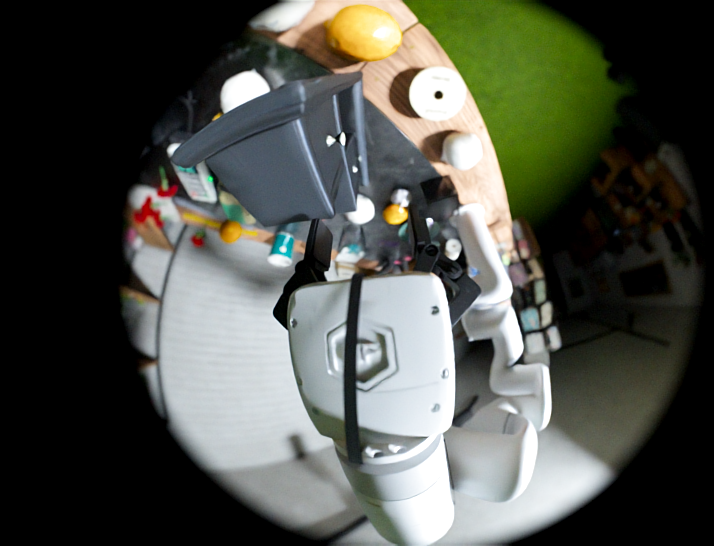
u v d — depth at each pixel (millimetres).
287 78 76
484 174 331
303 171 79
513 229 1166
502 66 363
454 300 99
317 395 54
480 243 403
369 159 263
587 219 1894
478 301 389
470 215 439
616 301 1757
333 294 75
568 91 341
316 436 618
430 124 209
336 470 392
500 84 483
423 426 53
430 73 110
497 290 351
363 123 183
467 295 100
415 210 114
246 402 408
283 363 756
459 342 3031
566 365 1134
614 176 698
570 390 712
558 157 978
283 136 52
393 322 71
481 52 306
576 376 838
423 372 63
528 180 1347
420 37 66
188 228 373
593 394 479
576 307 3330
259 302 779
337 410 52
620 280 1575
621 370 433
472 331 395
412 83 123
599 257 2315
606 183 885
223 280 588
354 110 154
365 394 57
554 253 4152
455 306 97
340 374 60
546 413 148
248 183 68
